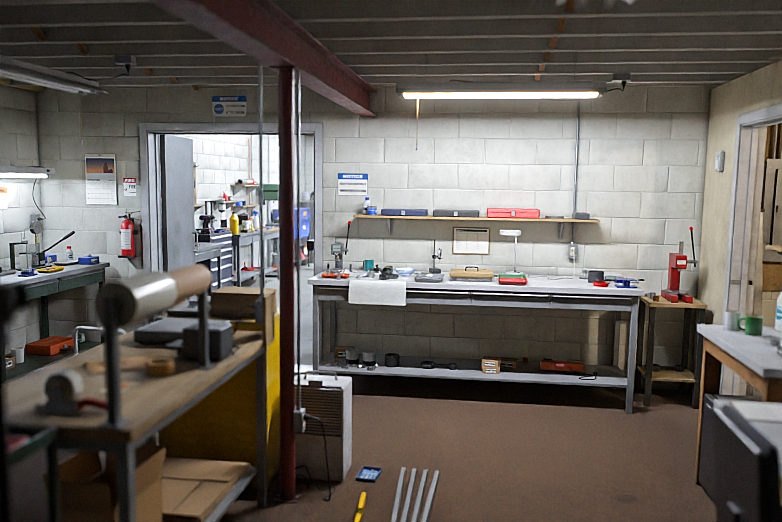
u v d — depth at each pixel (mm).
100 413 2197
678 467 4041
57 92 5989
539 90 4165
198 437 3681
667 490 3732
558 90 4149
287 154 3333
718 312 4951
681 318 5506
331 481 3787
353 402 5155
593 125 5426
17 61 3673
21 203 5870
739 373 3216
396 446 4304
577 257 5560
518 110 5489
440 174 5629
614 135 5413
